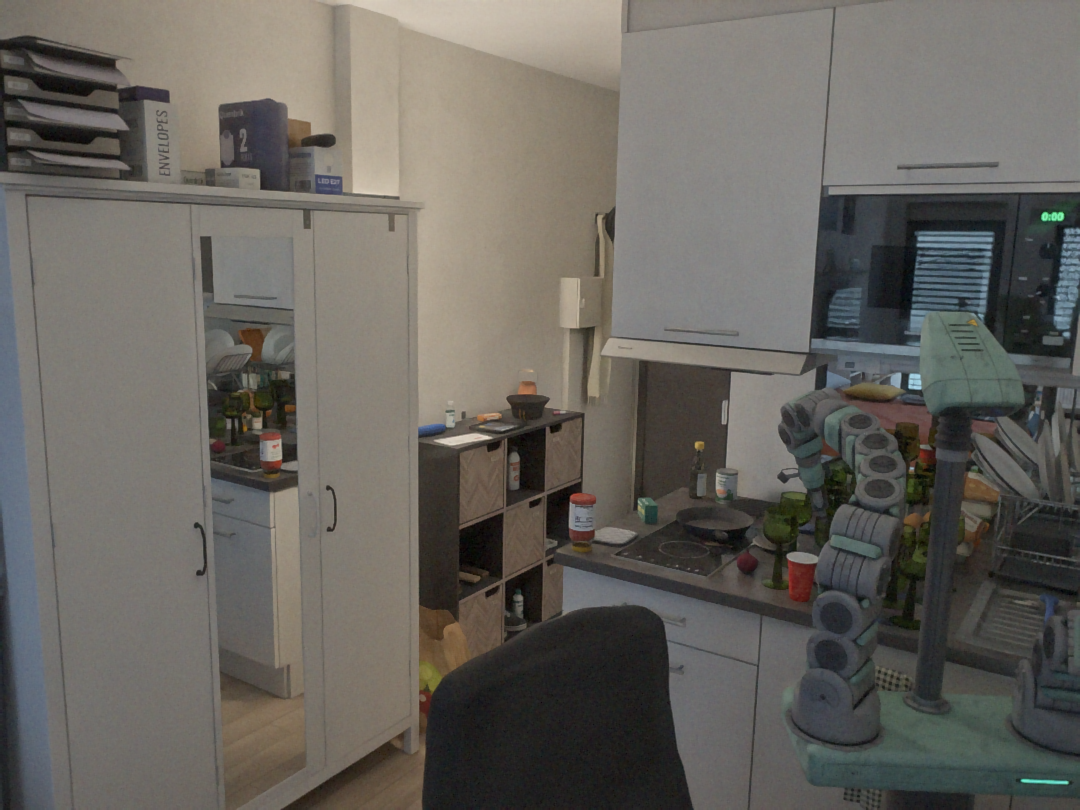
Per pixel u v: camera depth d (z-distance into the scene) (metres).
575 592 2.640
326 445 2.681
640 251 2.640
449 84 3.799
